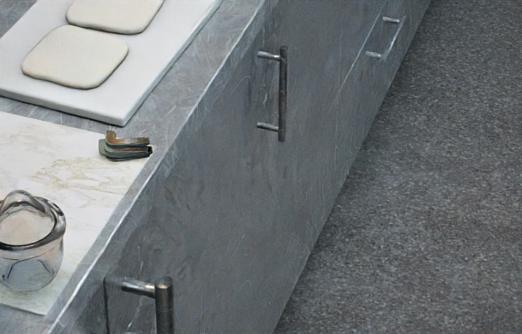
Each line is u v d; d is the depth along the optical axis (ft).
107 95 5.713
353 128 9.242
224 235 6.701
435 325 8.914
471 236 9.559
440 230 9.603
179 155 5.680
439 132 10.435
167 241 5.884
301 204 8.271
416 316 8.974
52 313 4.837
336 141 8.831
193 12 6.185
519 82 10.925
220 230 6.616
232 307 7.135
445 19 11.593
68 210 5.233
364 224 9.644
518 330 8.887
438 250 9.449
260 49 6.722
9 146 5.522
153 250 5.734
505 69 11.056
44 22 6.115
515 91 10.834
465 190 9.928
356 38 8.727
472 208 9.781
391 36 9.807
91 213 5.221
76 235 5.127
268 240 7.693
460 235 9.566
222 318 6.995
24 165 5.432
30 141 5.547
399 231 9.592
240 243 7.013
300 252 8.526
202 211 6.271
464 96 10.780
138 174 5.404
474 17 11.618
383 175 10.049
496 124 10.514
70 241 5.102
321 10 7.710
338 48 8.310
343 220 9.674
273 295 8.091
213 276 6.673
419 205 9.801
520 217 9.712
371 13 8.994
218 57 6.015
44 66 5.802
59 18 6.140
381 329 8.883
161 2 6.197
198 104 5.773
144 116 5.694
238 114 6.483
